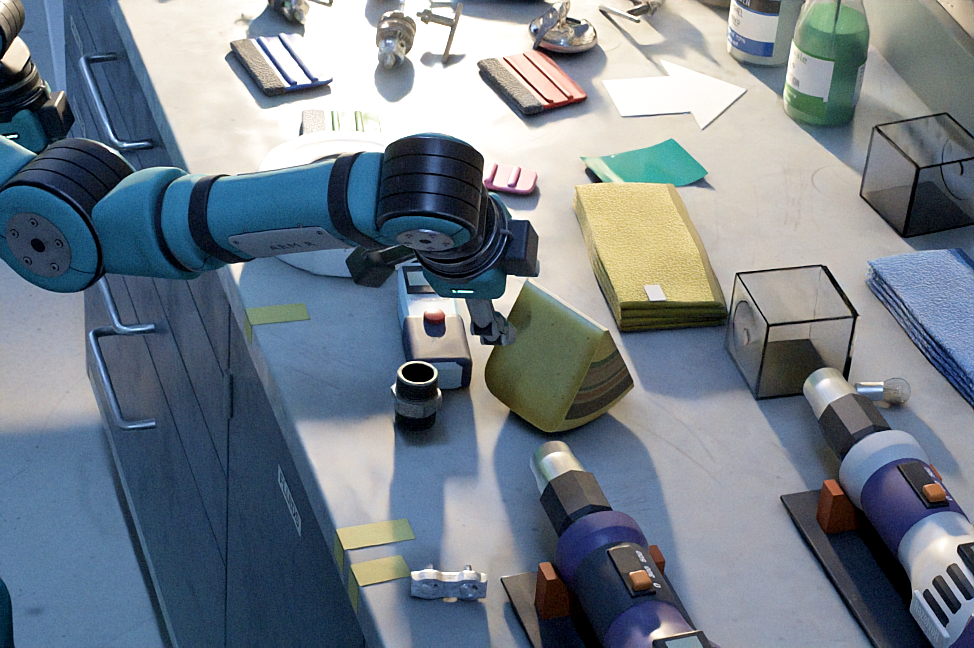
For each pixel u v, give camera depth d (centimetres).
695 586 179.8
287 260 209.9
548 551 181.9
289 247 169.3
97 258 175.5
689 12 252.4
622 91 238.0
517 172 222.8
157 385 260.8
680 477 190.1
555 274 211.7
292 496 200.4
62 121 238.4
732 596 179.2
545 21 241.9
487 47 243.5
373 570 178.7
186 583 269.7
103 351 308.5
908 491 177.8
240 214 168.1
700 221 220.2
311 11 246.9
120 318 279.9
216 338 225.1
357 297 206.8
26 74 236.5
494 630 174.5
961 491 191.2
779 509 187.8
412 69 238.9
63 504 319.6
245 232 168.4
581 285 210.6
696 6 253.6
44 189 174.3
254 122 228.7
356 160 164.3
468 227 161.6
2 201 175.7
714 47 246.7
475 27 246.6
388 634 173.4
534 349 192.6
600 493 176.5
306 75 234.9
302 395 195.2
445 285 171.7
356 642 184.8
